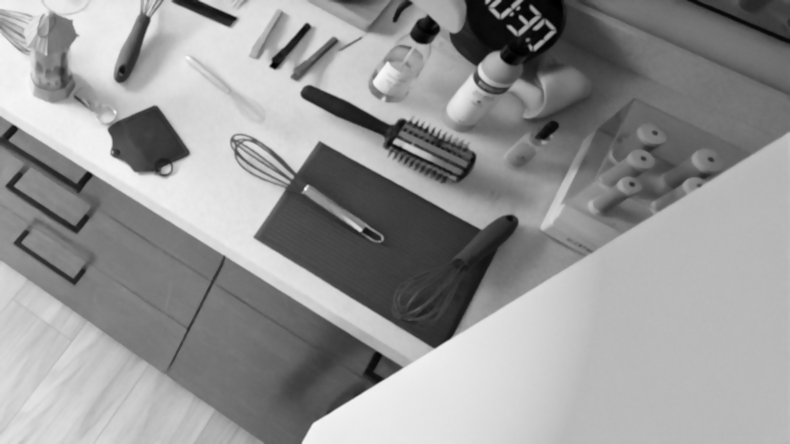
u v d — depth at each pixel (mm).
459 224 970
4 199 1432
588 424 330
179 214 981
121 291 1413
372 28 1131
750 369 254
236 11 1149
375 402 706
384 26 1133
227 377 1407
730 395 256
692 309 308
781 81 990
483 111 994
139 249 1207
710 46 1012
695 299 311
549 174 1008
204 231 970
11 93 1076
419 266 942
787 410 228
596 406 333
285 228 969
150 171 1013
